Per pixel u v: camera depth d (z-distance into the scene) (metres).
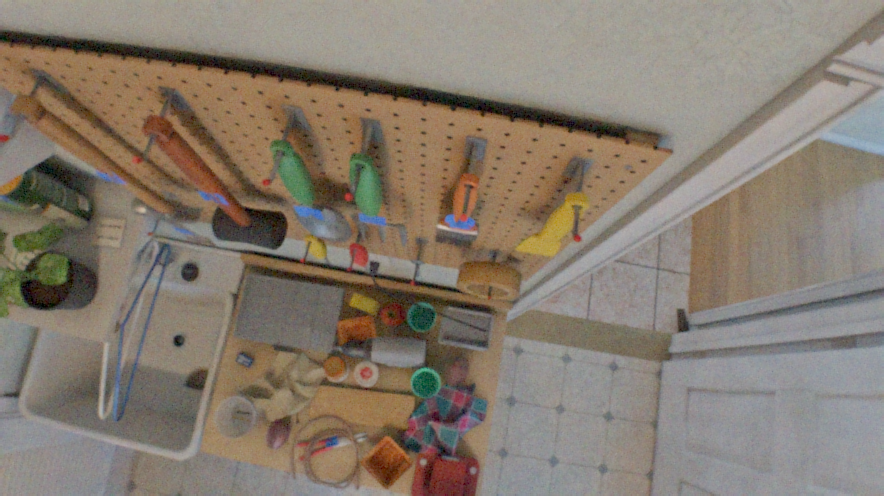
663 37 0.311
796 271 2.389
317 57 0.405
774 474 1.367
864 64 0.282
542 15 0.314
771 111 0.345
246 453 1.267
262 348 1.339
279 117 0.478
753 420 1.523
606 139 0.411
